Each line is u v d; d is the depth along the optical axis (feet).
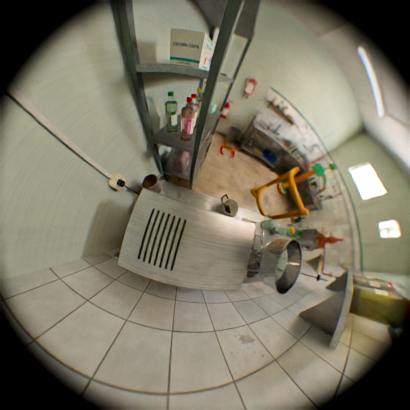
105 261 0.852
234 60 1.700
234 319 0.637
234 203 1.978
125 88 0.426
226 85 3.250
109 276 0.656
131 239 0.728
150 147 1.736
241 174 6.357
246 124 5.815
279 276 0.792
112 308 0.319
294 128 4.257
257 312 0.736
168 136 1.648
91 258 0.686
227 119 5.889
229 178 5.923
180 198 2.091
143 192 0.893
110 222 1.186
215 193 5.330
